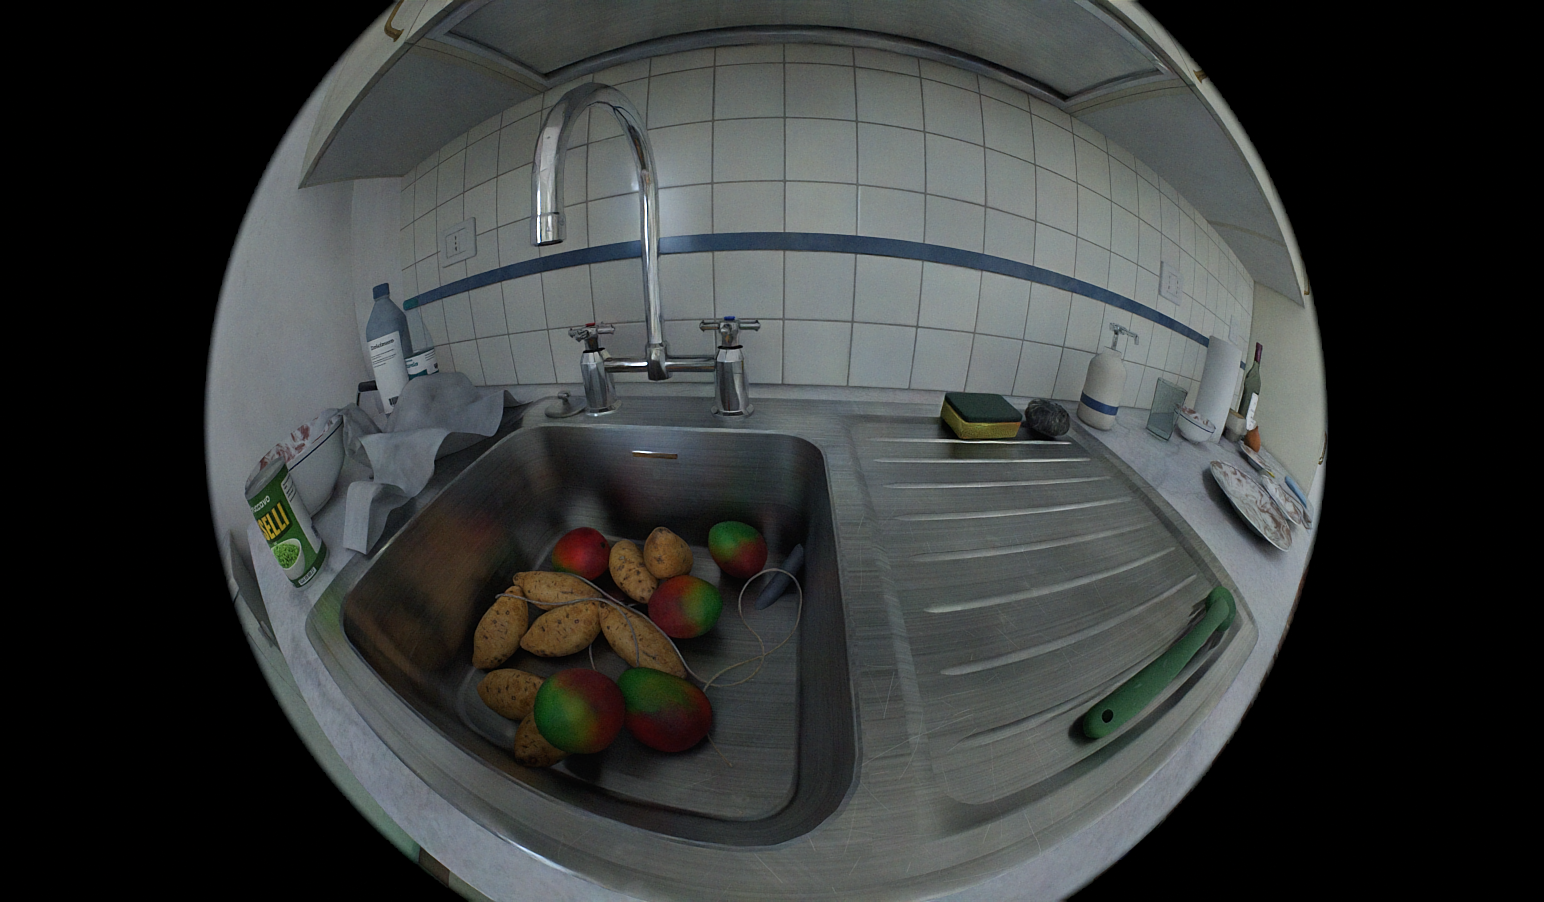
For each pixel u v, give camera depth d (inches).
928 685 5.42
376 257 17.33
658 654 10.67
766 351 20.27
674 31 10.17
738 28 10.68
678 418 16.51
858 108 13.63
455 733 3.78
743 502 16.85
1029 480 11.59
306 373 13.37
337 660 2.44
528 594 12.36
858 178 15.57
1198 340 15.00
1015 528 9.42
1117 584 6.31
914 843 2.30
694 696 9.09
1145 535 7.62
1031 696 4.49
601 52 10.73
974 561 8.44
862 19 8.95
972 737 4.07
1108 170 11.83
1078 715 3.56
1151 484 10.01
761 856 2.42
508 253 17.95
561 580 12.97
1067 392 19.59
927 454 13.91
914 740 4.22
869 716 4.82
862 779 3.68
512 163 15.07
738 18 9.53
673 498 17.06
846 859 2.26
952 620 6.82
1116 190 12.35
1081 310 16.94
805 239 17.20
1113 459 12.21
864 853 2.32
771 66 12.70
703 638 13.11
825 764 5.62
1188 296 13.80
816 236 17.09
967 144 13.71
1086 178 12.73
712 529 15.13
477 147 14.07
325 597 3.73
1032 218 15.02
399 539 7.62
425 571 8.57
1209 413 13.08
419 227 16.39
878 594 7.54
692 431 15.61
